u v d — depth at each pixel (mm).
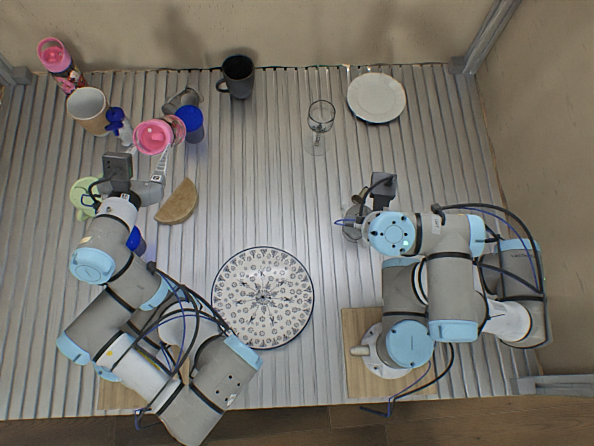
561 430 1767
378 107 1310
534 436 1758
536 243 773
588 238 899
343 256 1172
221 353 743
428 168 1260
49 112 1289
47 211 1186
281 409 1774
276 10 1154
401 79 1365
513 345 745
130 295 730
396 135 1285
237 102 1312
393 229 629
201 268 1142
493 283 787
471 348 1094
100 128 1218
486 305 634
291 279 1127
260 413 1767
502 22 1166
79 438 1725
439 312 611
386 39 1274
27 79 1299
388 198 780
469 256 636
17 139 1257
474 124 1316
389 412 1017
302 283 1121
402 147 1284
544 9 1018
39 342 1073
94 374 1052
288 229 1182
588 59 884
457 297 607
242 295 1111
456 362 1076
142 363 722
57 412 1021
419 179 1243
